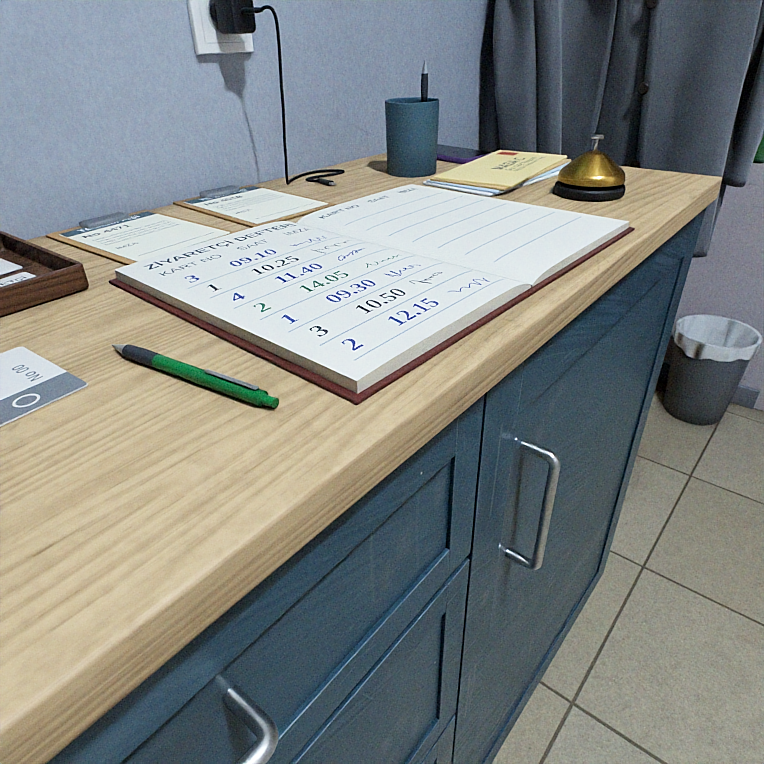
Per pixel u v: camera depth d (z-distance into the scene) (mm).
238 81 719
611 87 994
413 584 409
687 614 1209
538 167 780
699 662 1117
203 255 492
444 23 990
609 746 990
